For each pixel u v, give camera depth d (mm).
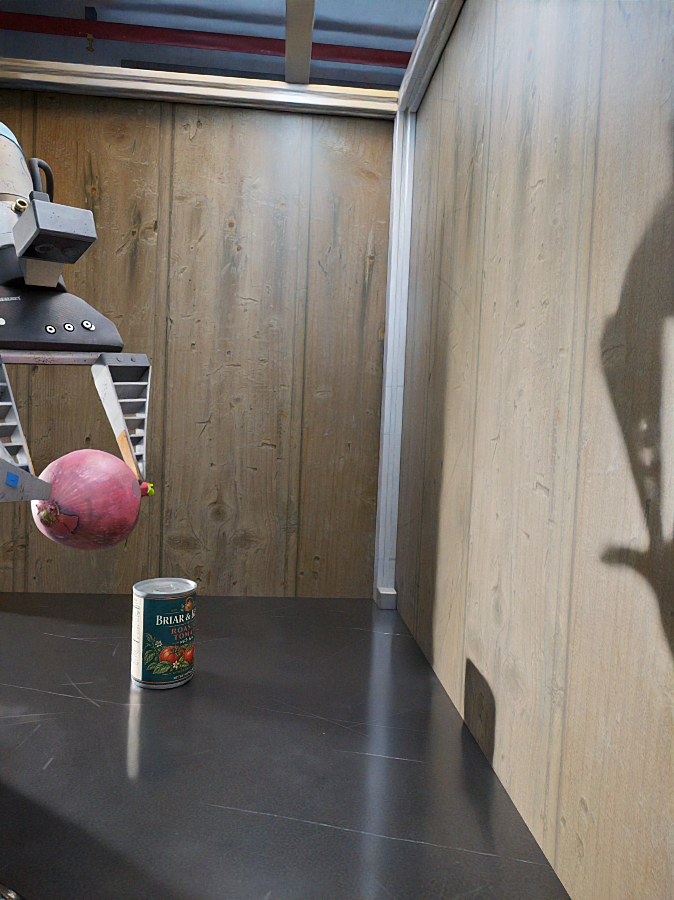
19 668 690
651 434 318
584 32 409
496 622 530
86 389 971
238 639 808
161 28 1659
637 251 337
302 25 808
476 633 582
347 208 989
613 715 343
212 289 979
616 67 366
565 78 435
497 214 567
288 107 964
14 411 420
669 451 302
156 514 989
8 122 942
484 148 613
